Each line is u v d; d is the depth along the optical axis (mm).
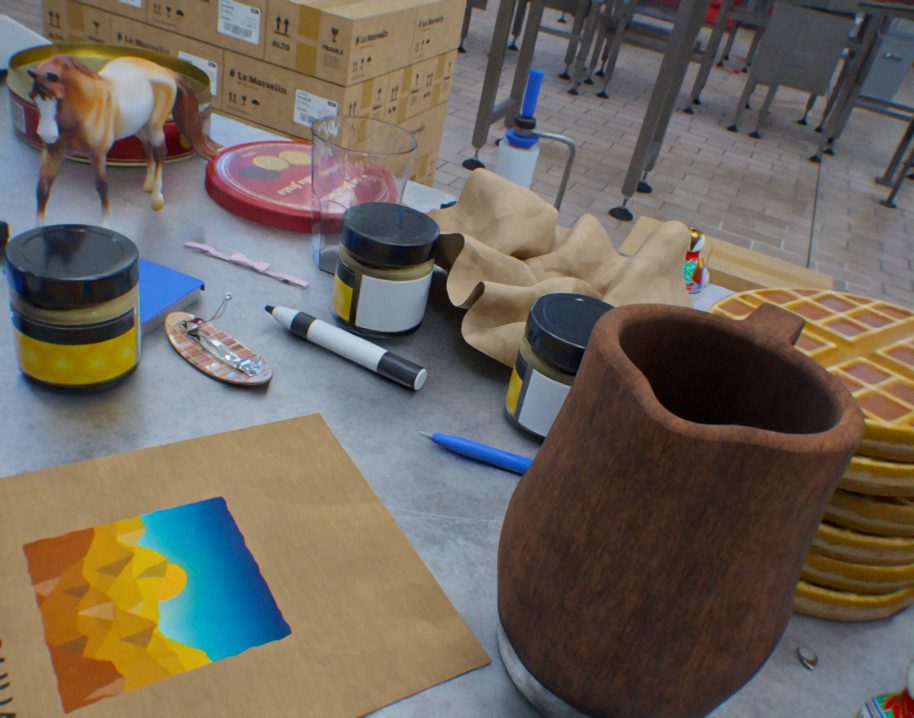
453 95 4373
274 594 405
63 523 417
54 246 486
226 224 730
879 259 3496
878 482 413
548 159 3781
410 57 1945
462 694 380
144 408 504
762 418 368
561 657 341
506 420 564
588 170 3757
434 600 421
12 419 475
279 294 647
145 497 442
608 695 339
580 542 320
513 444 543
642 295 656
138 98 640
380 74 1831
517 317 632
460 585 434
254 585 408
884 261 3487
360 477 487
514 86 3672
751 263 2061
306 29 1686
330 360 585
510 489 505
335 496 470
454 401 571
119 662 359
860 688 427
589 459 315
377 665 383
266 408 526
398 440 524
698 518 293
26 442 462
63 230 504
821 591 455
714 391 379
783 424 357
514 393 551
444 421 550
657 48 4920
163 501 442
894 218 4018
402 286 596
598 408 310
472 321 602
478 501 491
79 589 386
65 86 565
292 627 392
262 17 1712
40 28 3996
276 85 1770
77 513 424
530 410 540
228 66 1796
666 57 3003
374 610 409
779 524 297
